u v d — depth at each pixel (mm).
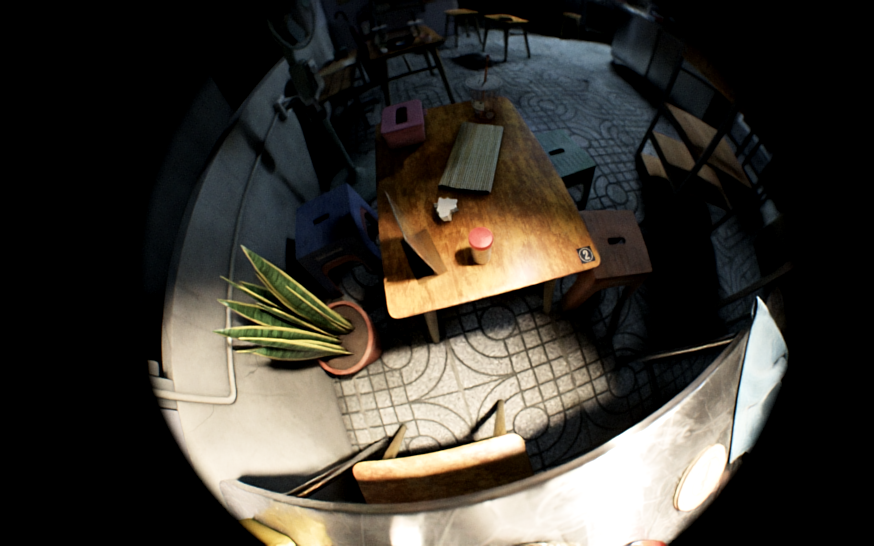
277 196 806
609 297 951
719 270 933
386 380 901
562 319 938
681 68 535
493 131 615
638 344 872
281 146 845
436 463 429
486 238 430
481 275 487
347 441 795
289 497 167
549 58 1741
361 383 900
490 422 827
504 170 573
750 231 996
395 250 518
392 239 528
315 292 992
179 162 650
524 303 971
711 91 838
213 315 391
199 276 361
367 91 1650
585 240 499
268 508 141
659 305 916
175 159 602
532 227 516
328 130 878
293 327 597
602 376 847
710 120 1126
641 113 1404
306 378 729
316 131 1272
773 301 179
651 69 1341
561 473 169
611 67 1737
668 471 142
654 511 124
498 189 554
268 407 484
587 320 928
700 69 397
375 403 871
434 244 517
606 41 2191
